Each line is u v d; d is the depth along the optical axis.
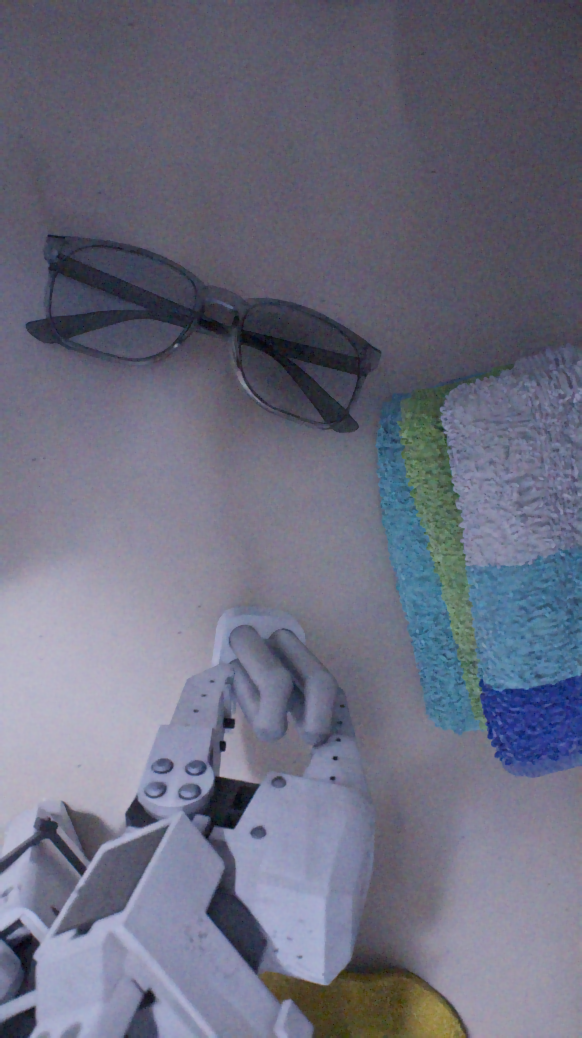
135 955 0.196
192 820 0.252
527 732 0.306
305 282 0.371
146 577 0.369
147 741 0.375
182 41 0.353
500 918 0.415
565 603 0.297
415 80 0.374
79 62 0.346
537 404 0.289
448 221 0.382
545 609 0.295
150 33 0.351
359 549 0.386
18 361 0.351
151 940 0.198
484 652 0.308
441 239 0.382
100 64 0.348
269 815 0.248
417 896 0.406
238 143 0.361
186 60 0.354
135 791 0.375
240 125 0.361
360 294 0.377
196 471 0.369
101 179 0.352
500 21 0.379
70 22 0.345
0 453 0.353
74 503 0.360
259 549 0.377
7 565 0.357
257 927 0.236
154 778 0.256
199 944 0.209
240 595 0.377
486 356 0.390
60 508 0.359
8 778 0.364
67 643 0.364
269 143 0.364
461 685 0.369
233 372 0.369
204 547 0.372
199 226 0.361
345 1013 0.384
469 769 0.406
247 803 0.266
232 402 0.370
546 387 0.291
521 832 0.414
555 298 0.394
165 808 0.247
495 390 0.292
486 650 0.306
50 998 0.196
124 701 0.371
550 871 0.418
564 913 0.422
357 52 0.368
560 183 0.390
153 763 0.263
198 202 0.360
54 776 0.368
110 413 0.360
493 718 0.309
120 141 0.352
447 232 0.382
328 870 0.230
